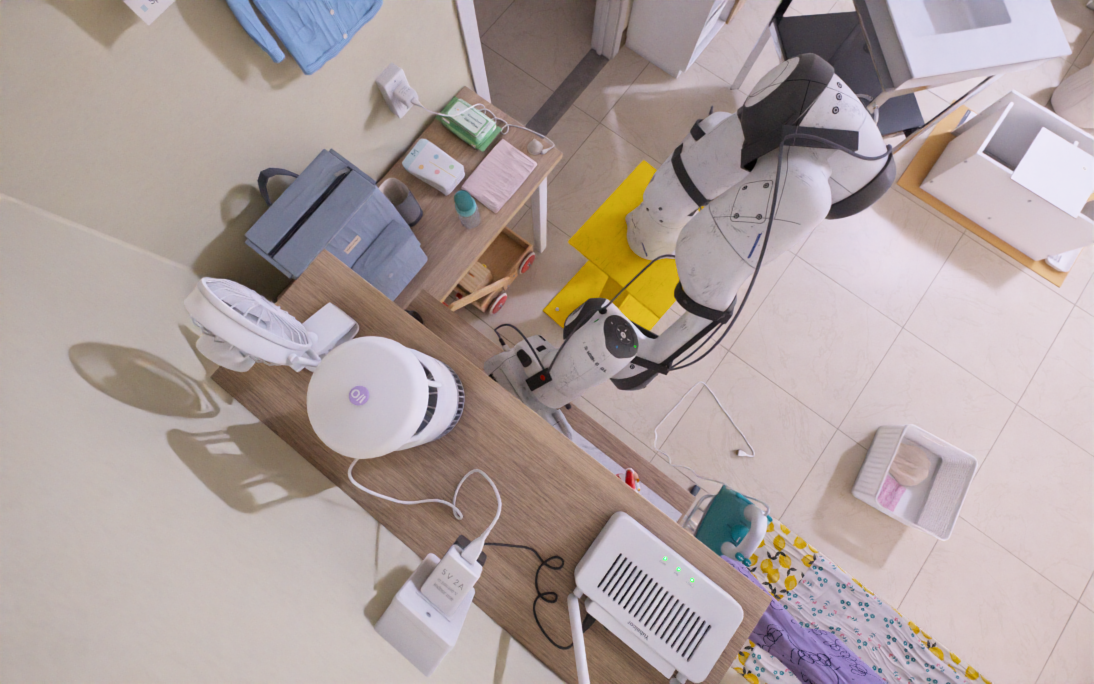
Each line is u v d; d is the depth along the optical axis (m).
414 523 0.541
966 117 2.121
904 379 1.917
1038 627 1.747
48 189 0.660
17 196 0.636
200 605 0.284
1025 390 1.906
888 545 1.803
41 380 0.363
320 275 0.595
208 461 0.419
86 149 0.668
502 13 2.247
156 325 0.602
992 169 1.800
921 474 1.789
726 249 0.509
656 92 2.162
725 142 0.673
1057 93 2.091
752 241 0.493
